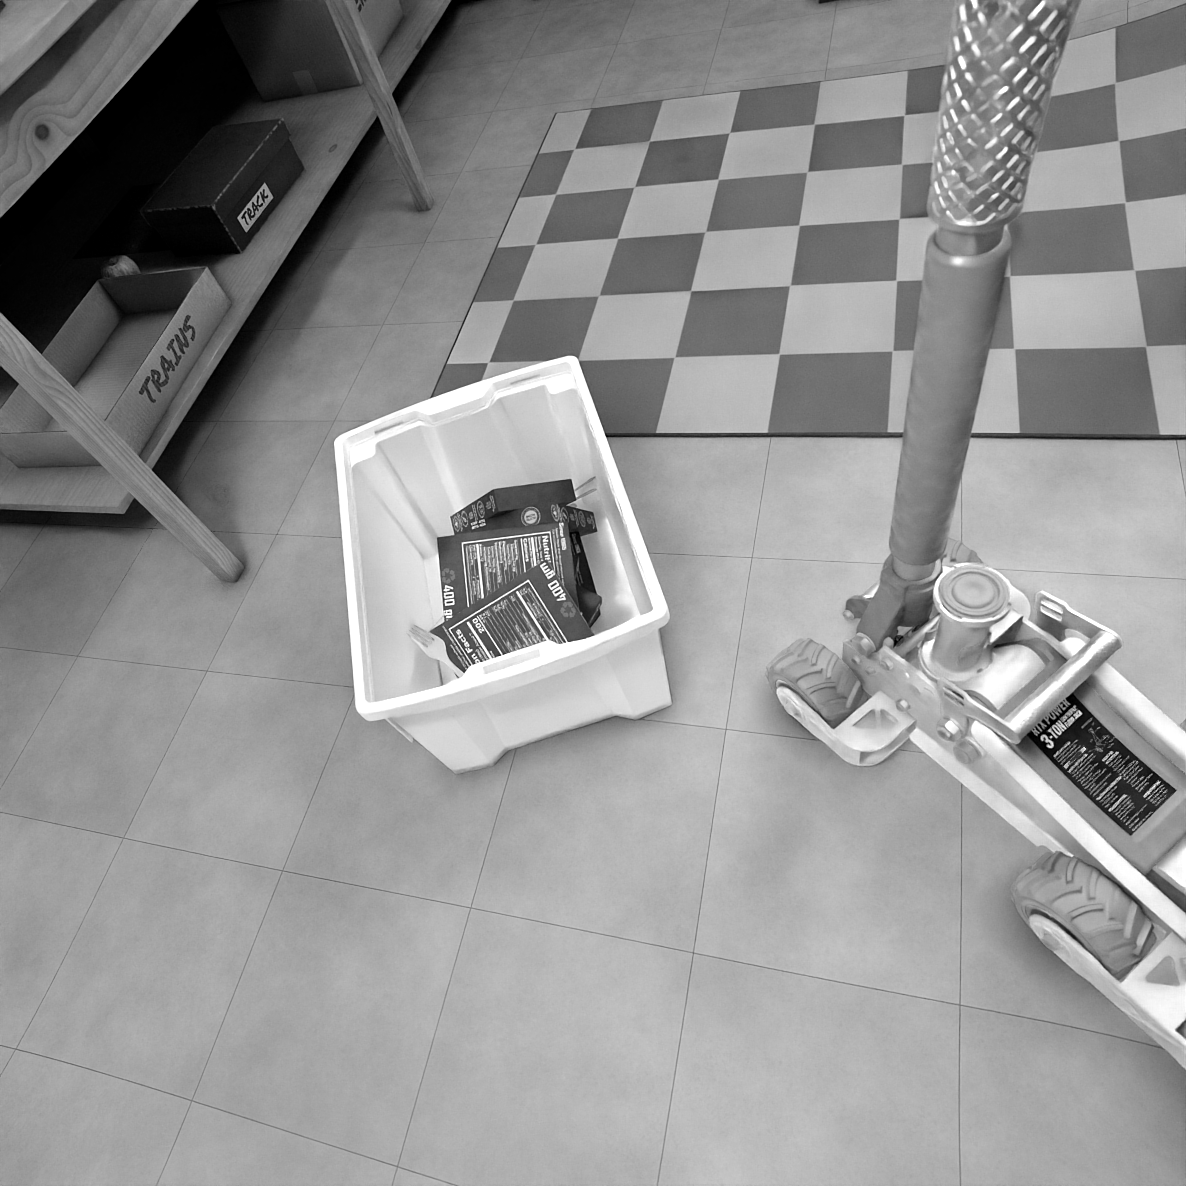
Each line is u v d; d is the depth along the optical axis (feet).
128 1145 3.482
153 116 7.674
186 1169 3.378
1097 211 5.116
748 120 6.579
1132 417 4.246
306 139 6.646
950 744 3.291
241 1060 3.560
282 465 5.636
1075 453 4.232
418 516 4.628
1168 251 4.801
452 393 4.200
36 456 4.927
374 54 6.051
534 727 3.910
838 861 3.437
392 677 3.671
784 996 3.217
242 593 5.069
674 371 5.215
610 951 3.454
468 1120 3.236
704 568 4.379
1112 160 5.330
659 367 5.267
